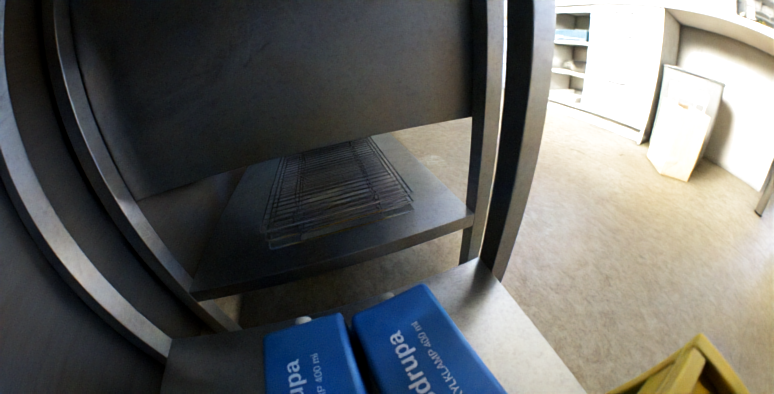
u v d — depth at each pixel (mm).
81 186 162
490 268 298
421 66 283
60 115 122
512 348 203
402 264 592
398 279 552
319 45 234
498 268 299
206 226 488
